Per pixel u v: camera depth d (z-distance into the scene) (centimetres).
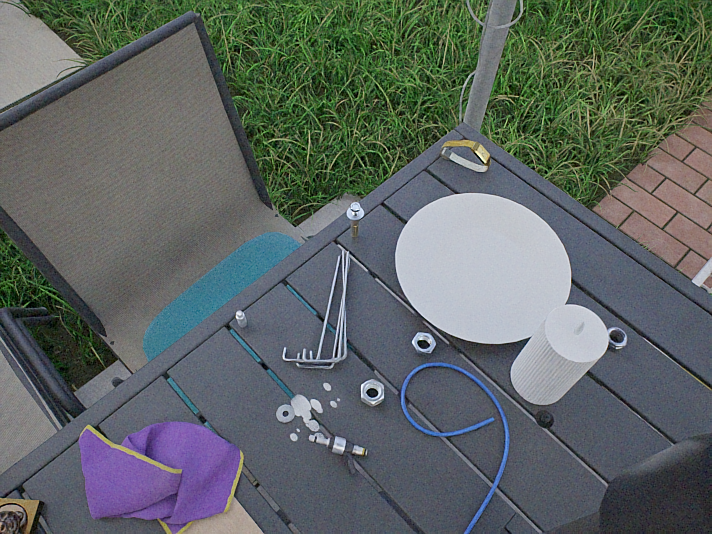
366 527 68.0
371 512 68.8
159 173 105.4
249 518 67.8
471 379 77.7
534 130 200.8
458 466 71.8
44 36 220.7
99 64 88.0
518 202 93.5
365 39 212.5
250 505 69.0
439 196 93.8
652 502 29.5
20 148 85.7
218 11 220.9
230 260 116.0
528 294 83.9
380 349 79.7
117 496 66.9
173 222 112.9
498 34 121.3
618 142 185.5
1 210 87.2
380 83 202.3
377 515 68.7
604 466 72.2
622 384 77.8
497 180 95.8
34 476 70.1
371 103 200.4
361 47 213.3
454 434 73.3
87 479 68.7
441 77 204.0
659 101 196.4
